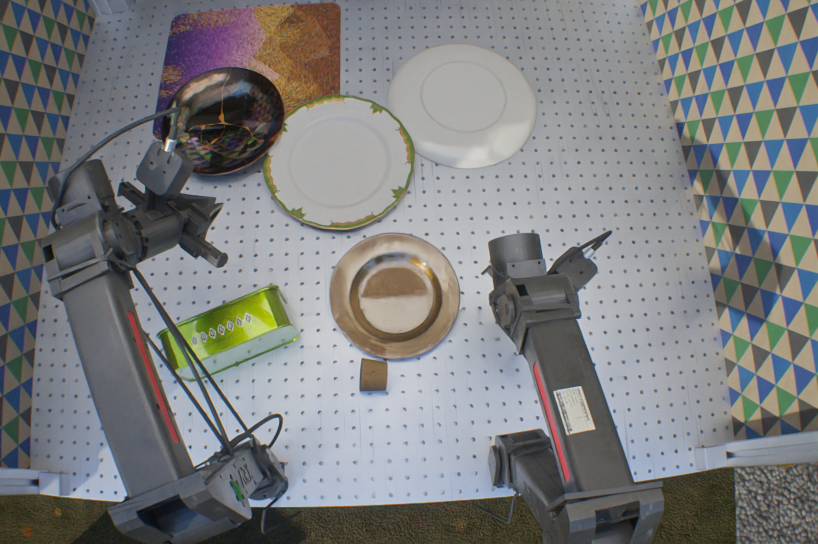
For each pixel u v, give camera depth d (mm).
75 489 835
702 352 930
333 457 864
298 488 848
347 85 1066
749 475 1535
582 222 995
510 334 640
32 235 903
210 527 475
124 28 1104
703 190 982
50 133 961
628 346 930
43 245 478
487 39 1111
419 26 1115
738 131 855
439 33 1111
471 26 1120
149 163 586
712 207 955
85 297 469
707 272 975
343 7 1126
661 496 454
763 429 801
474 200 1001
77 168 535
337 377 902
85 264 470
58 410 865
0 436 760
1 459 752
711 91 924
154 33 1099
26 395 852
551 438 540
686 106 1018
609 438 497
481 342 926
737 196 874
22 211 871
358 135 1021
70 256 476
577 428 505
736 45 828
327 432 876
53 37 943
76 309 465
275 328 801
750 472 1538
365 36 1103
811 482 1525
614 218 1000
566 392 530
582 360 552
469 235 981
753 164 822
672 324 944
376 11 1124
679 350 930
